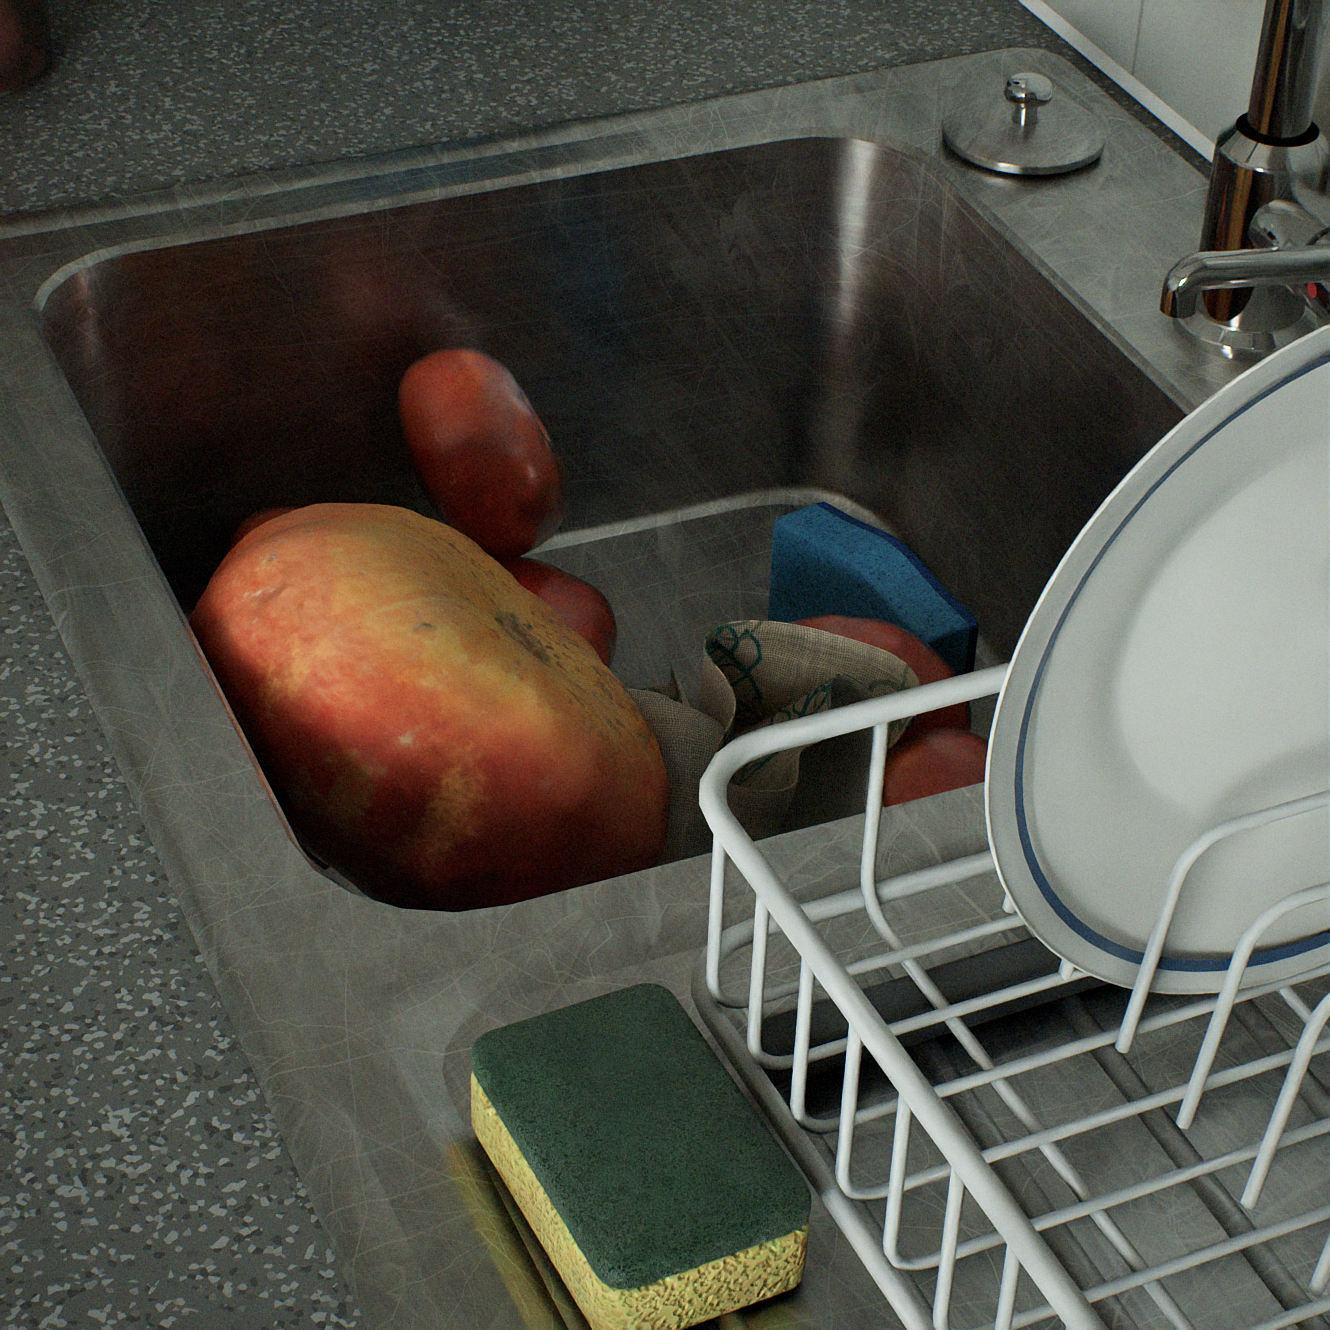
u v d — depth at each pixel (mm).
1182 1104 767
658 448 1295
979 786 900
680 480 1309
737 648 1094
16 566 979
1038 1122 771
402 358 1220
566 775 958
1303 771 795
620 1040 772
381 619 951
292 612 953
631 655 1233
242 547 1001
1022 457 1193
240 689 952
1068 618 709
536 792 951
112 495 1010
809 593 1196
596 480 1290
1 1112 783
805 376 1301
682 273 1253
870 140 1239
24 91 1251
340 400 1219
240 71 1272
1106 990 839
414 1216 756
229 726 912
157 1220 755
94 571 974
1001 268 1184
